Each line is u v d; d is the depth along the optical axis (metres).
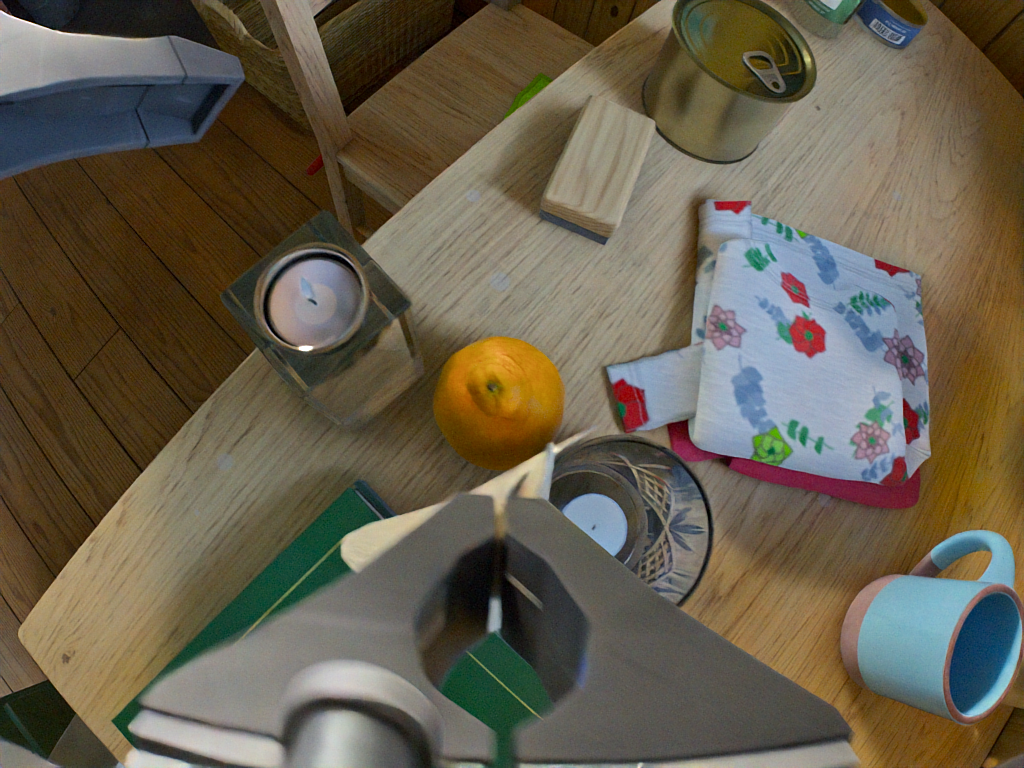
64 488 0.995
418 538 0.104
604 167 0.334
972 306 0.378
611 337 0.345
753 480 0.333
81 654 0.277
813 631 0.315
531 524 0.114
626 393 0.333
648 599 0.086
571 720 0.059
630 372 0.336
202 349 1.081
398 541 0.102
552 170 0.367
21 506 0.975
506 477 0.213
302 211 1.160
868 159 0.398
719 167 0.379
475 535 0.107
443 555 0.098
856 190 0.389
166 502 0.303
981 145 0.425
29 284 1.078
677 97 0.341
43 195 1.127
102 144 0.108
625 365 0.338
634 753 0.053
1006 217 0.407
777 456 0.309
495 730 0.269
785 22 0.321
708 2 0.321
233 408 0.318
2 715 0.633
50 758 0.483
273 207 1.158
